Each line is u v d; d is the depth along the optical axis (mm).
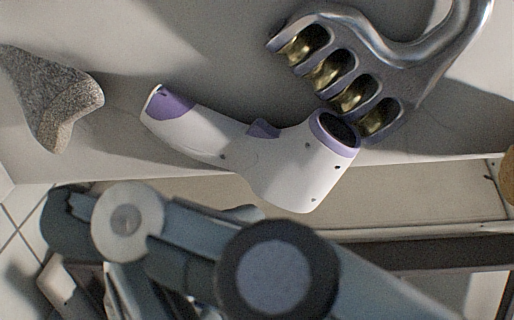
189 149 312
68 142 345
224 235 83
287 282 72
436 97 274
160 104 301
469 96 267
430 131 290
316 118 271
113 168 381
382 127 268
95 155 376
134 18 288
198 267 79
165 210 86
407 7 243
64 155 386
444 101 274
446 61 228
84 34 304
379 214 415
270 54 284
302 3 258
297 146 279
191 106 302
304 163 279
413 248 377
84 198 95
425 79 238
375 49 236
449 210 393
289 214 448
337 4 244
